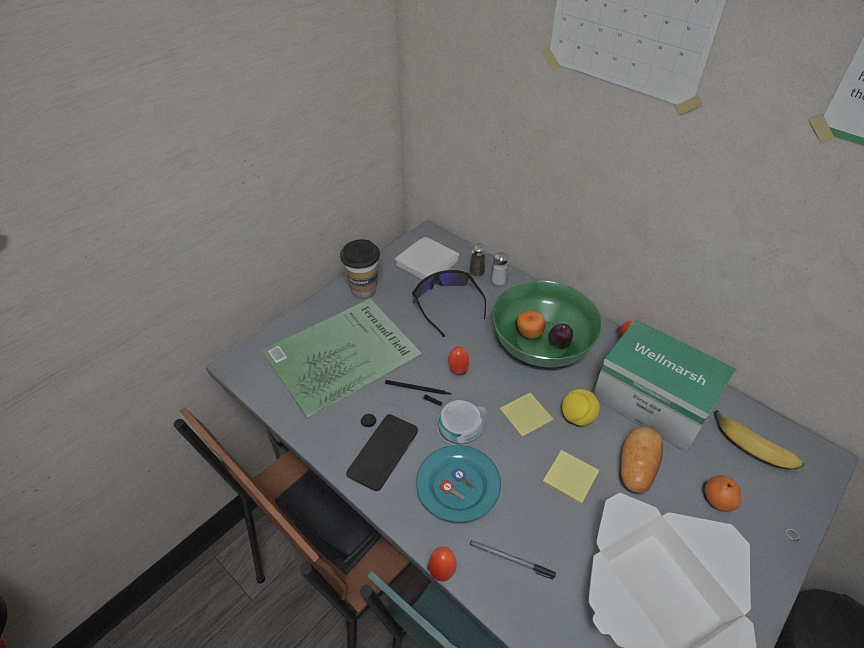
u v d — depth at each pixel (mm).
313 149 1298
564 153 1183
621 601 869
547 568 957
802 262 979
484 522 1010
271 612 1604
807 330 1038
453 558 910
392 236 1678
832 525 1238
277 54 1116
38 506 1212
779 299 1042
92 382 1164
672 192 1069
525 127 1214
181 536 1624
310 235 1424
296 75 1170
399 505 1031
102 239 1035
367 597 898
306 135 1264
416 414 1163
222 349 1389
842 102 818
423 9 1226
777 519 1016
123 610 1585
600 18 983
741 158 954
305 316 1347
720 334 1167
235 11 1014
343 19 1189
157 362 1262
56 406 1129
